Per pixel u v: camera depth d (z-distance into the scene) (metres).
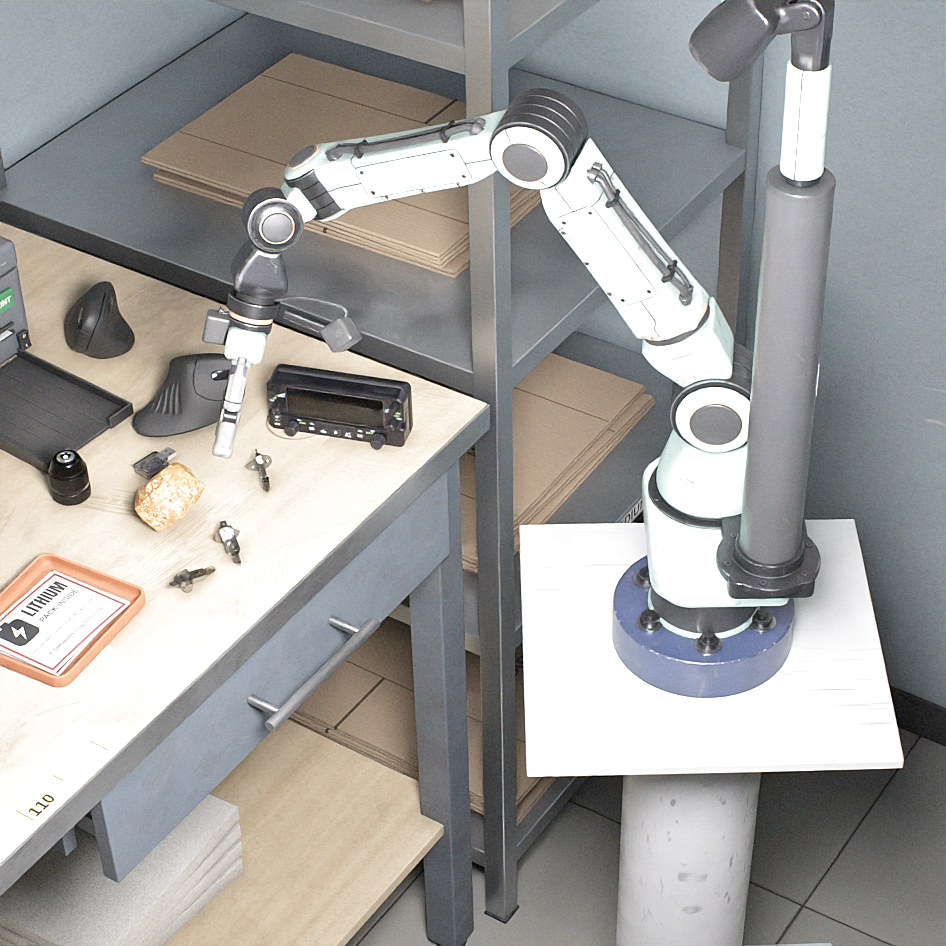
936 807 2.918
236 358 1.885
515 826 2.694
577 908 2.800
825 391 2.770
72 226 2.474
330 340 1.879
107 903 2.391
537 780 2.775
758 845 2.875
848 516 2.869
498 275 2.141
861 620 2.076
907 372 2.677
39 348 2.287
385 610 2.191
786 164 1.601
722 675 1.981
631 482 2.687
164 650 1.926
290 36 2.818
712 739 1.959
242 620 1.954
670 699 2.000
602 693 2.008
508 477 2.322
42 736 1.846
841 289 2.662
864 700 1.992
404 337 2.286
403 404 2.110
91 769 1.815
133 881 2.415
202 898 2.476
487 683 2.515
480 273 2.144
